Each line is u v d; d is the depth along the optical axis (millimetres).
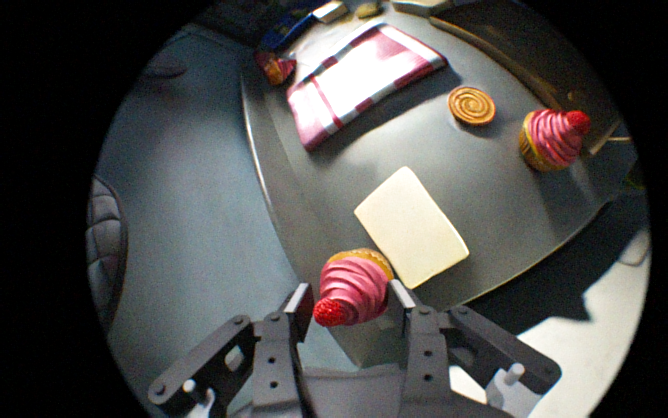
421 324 59
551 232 102
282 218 168
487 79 97
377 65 136
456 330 59
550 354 86
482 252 142
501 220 129
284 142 234
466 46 89
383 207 149
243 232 156
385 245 154
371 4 93
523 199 114
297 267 156
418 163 156
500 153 117
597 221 130
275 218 161
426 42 109
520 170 110
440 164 147
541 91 60
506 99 95
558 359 69
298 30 174
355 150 183
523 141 90
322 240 208
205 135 136
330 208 210
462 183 141
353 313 92
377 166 175
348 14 124
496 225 132
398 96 148
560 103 55
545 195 100
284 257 192
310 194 222
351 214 198
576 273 133
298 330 70
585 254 133
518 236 122
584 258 131
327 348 168
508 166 116
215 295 100
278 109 235
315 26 163
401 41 112
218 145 156
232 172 169
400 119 154
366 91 149
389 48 122
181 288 74
